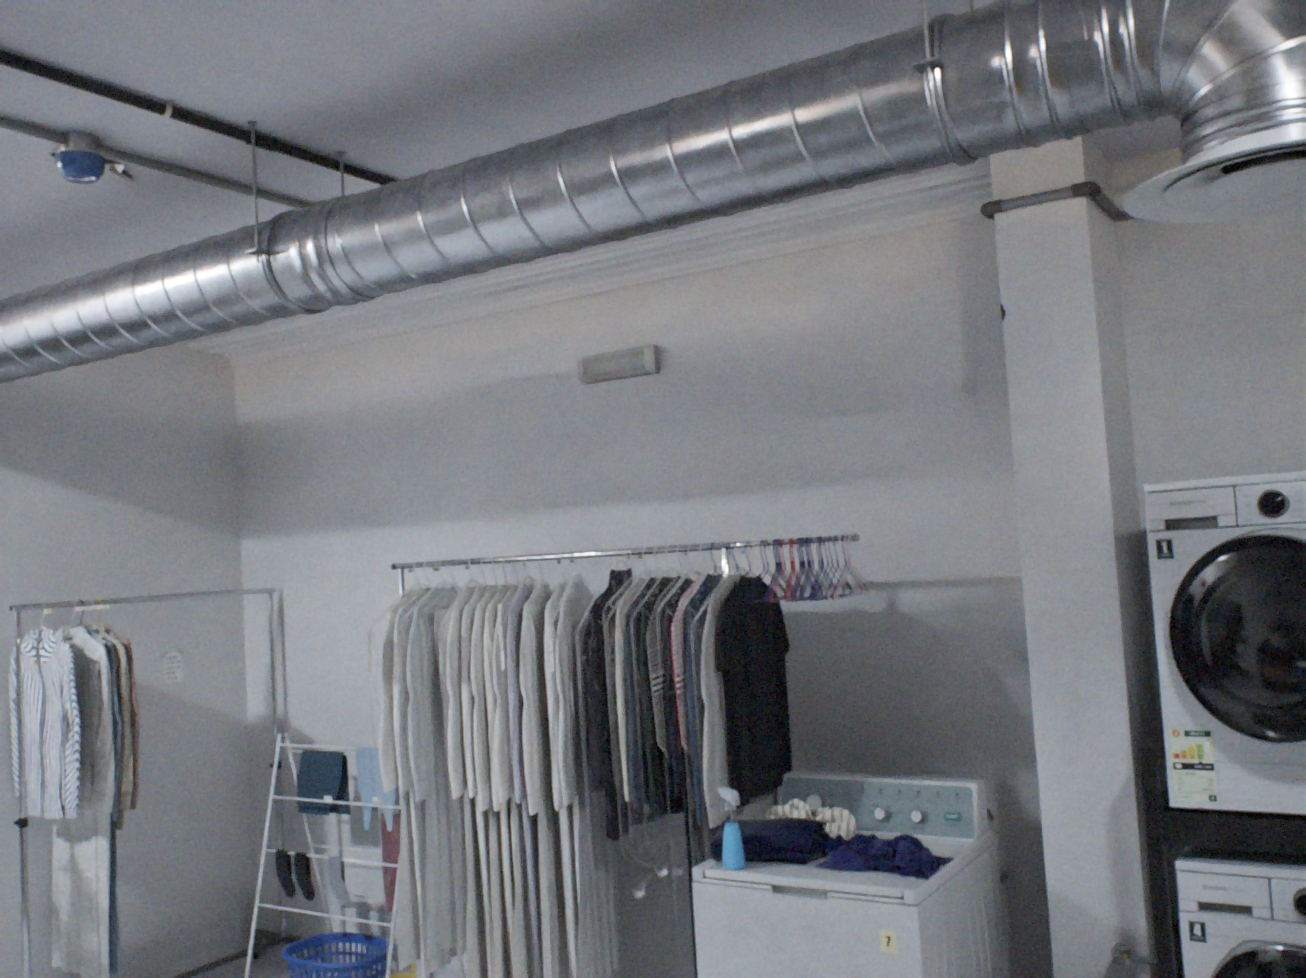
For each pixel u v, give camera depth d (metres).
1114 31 1.962
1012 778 3.966
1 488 5.046
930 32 2.145
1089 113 2.061
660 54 2.810
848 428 4.303
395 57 2.739
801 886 3.283
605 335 4.881
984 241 4.051
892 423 4.214
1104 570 3.422
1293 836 2.901
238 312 3.227
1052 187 3.522
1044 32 2.022
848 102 2.215
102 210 3.719
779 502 4.444
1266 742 2.835
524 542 5.085
